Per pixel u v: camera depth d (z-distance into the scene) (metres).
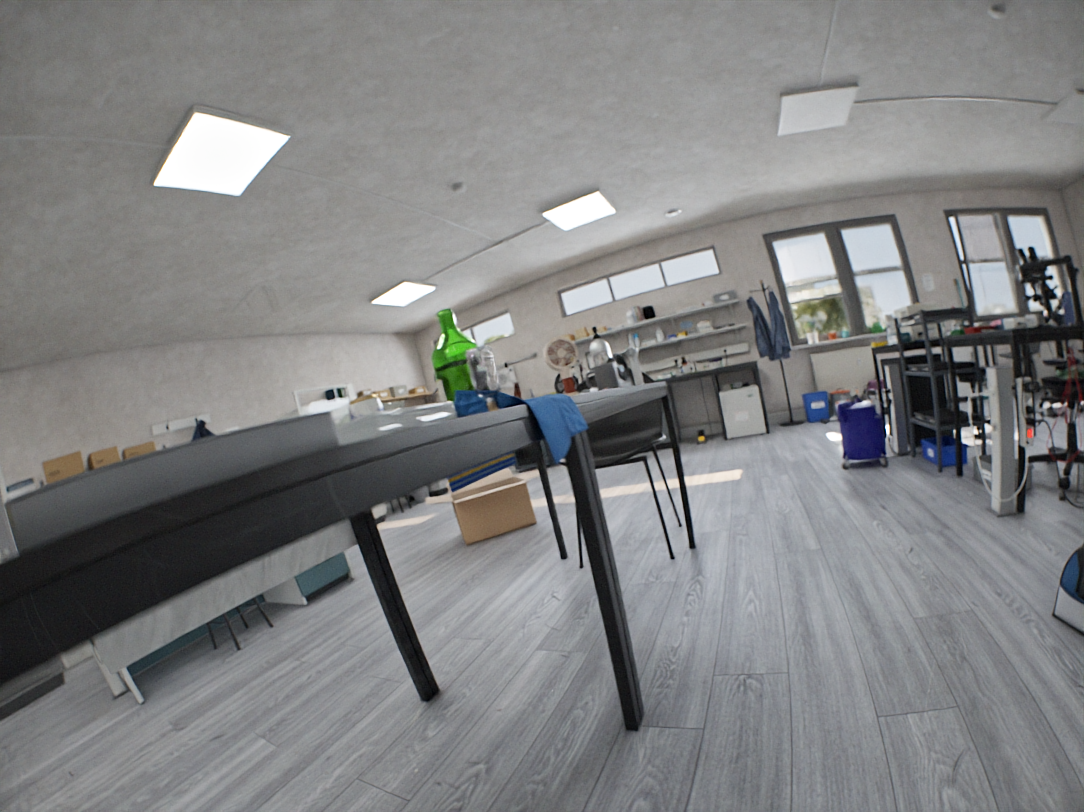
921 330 1.931
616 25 1.194
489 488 3.209
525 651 1.366
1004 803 0.327
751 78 1.573
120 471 0.194
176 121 0.998
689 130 2.227
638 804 0.683
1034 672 0.495
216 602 0.738
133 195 1.270
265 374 4.241
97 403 2.569
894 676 0.727
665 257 4.679
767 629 1.094
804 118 1.914
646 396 1.308
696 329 4.778
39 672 1.879
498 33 1.188
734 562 1.570
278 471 0.267
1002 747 0.416
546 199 3.137
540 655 1.319
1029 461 1.243
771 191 3.318
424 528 3.844
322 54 1.032
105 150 0.881
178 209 1.599
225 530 0.231
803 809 0.541
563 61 1.453
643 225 4.095
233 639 1.897
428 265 4.005
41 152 0.619
